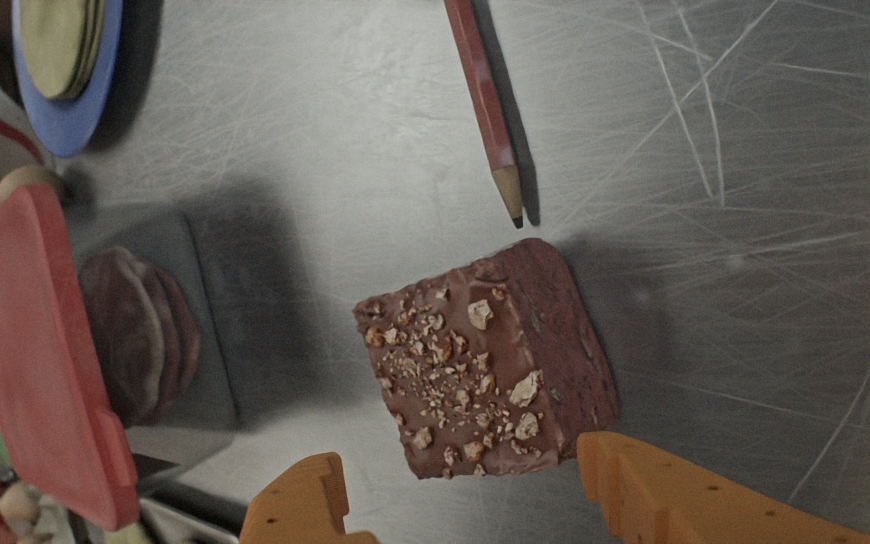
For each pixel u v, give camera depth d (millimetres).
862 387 116
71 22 291
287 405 253
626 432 156
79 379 213
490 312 136
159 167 289
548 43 151
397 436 213
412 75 180
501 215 170
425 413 157
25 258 235
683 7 127
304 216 223
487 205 172
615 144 145
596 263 154
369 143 196
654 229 142
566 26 146
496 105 158
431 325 149
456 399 150
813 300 121
